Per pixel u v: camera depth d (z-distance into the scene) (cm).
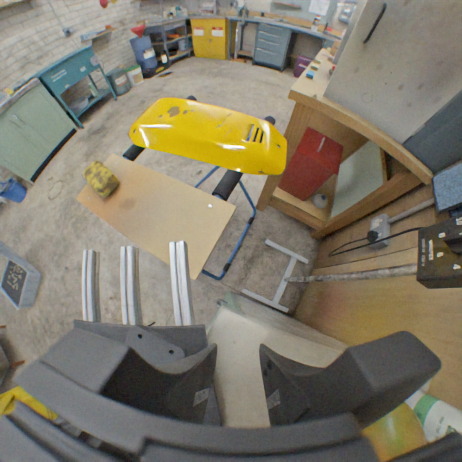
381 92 25.0
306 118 44.2
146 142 42.1
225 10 159.7
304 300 94.6
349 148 96.6
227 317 18.8
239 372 16.4
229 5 149.4
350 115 34.7
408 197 42.4
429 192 32.4
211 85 186.2
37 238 108.6
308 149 69.9
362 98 29.7
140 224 35.1
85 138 152.4
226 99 171.7
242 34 196.6
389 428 7.2
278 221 119.8
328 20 120.6
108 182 34.4
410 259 34.4
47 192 126.2
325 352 17.0
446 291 19.4
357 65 23.0
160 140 41.0
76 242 109.8
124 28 132.2
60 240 109.5
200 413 5.5
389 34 13.5
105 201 36.9
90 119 167.3
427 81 15.6
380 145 35.5
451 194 20.4
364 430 8.8
